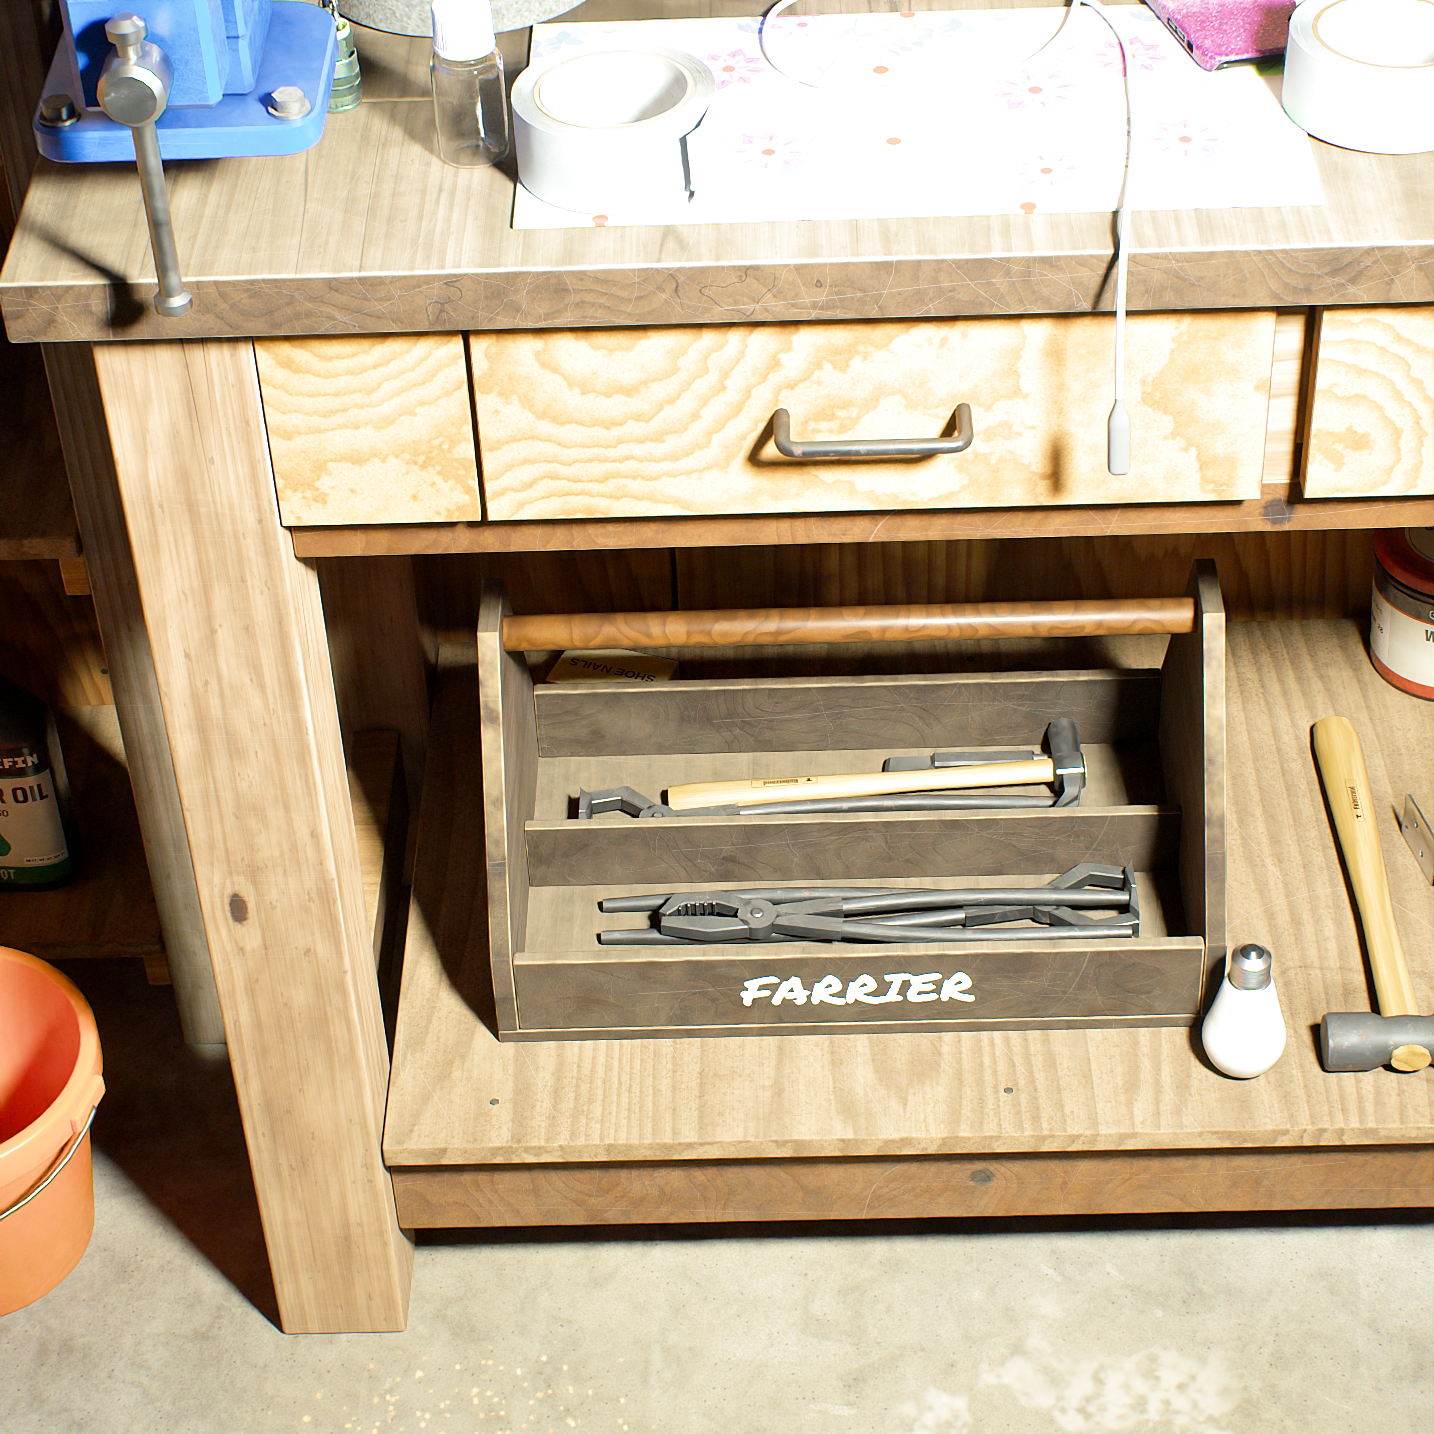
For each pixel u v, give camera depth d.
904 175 1.727
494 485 1.801
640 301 1.687
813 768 2.425
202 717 1.913
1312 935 2.284
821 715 2.415
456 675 2.546
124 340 1.741
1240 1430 2.190
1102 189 1.708
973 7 1.875
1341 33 1.778
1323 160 1.727
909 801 2.374
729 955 2.180
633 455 1.788
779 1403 2.222
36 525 2.196
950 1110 2.169
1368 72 1.703
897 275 1.676
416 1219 2.241
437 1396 2.238
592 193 1.699
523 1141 2.162
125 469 1.796
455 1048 2.231
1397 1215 2.330
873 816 2.294
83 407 2.120
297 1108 2.131
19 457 2.259
